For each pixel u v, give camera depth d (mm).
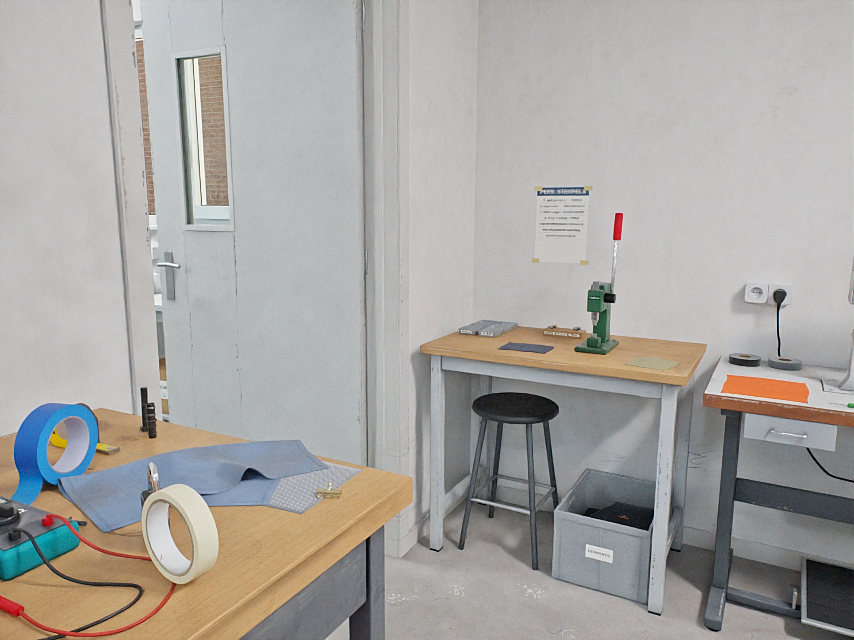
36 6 1145
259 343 2559
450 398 2754
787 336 2315
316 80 2253
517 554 2490
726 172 2327
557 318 2698
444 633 2031
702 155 2355
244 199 2483
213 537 671
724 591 2191
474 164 2758
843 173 2169
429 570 2377
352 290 2316
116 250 1316
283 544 775
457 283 2715
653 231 2471
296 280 2426
